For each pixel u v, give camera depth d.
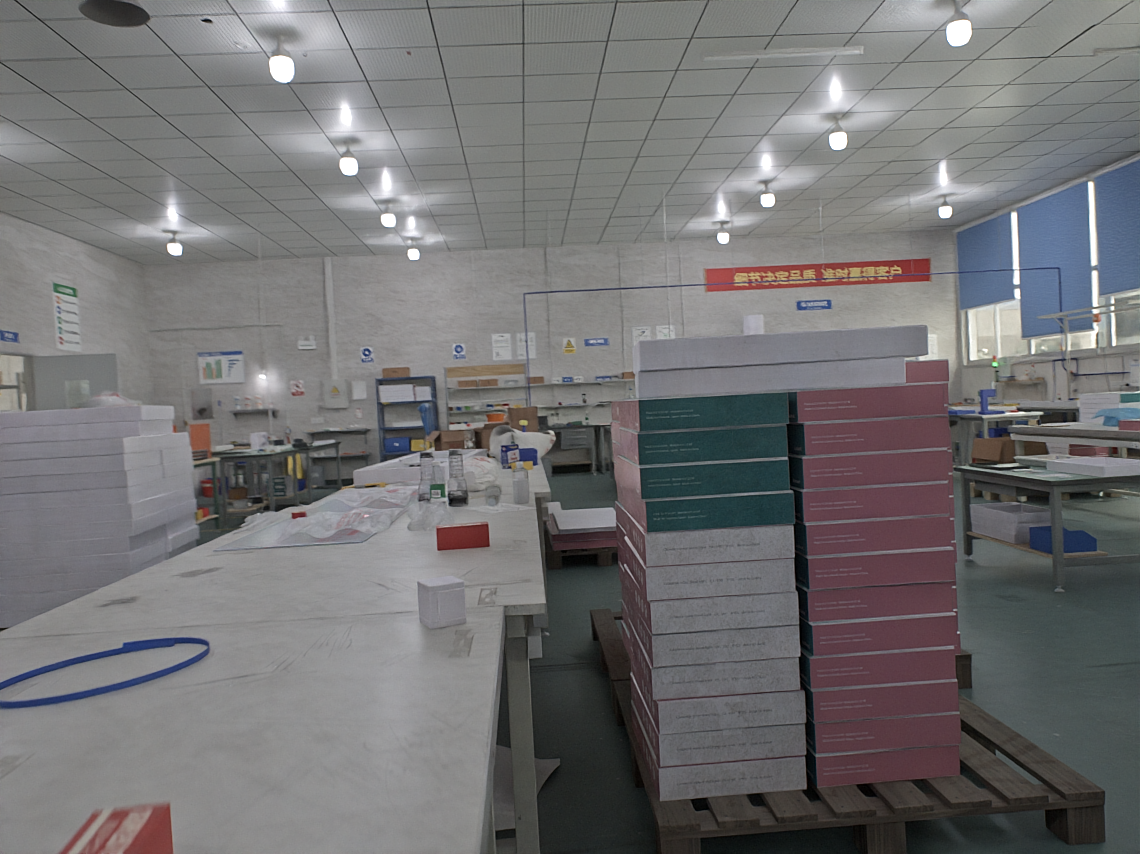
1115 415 6.953
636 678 2.614
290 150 8.383
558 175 9.841
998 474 5.139
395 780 1.019
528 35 6.073
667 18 5.922
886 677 2.243
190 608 2.029
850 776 2.250
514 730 1.928
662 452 2.208
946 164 10.295
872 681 2.241
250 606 2.015
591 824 2.385
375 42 6.050
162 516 5.249
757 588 2.216
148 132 7.650
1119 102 8.302
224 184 9.462
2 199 9.575
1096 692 3.168
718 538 2.214
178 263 13.955
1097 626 3.997
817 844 2.216
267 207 10.592
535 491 4.330
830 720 2.238
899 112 8.240
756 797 2.491
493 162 9.180
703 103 7.682
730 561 2.218
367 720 1.223
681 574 2.207
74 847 0.719
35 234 10.862
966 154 9.897
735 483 2.212
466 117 7.711
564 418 14.395
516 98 7.305
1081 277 11.359
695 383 2.452
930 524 2.249
